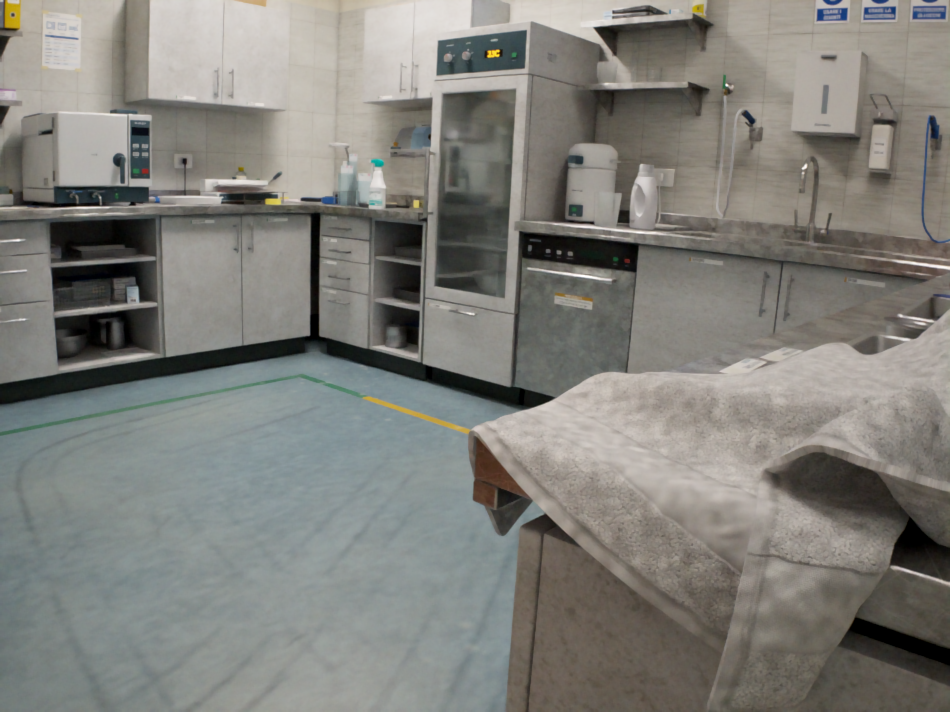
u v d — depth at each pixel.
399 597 1.891
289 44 4.626
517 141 3.324
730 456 0.400
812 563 0.297
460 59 3.469
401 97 4.142
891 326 0.728
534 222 3.260
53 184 3.216
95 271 3.961
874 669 0.301
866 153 2.873
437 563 2.078
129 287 3.651
